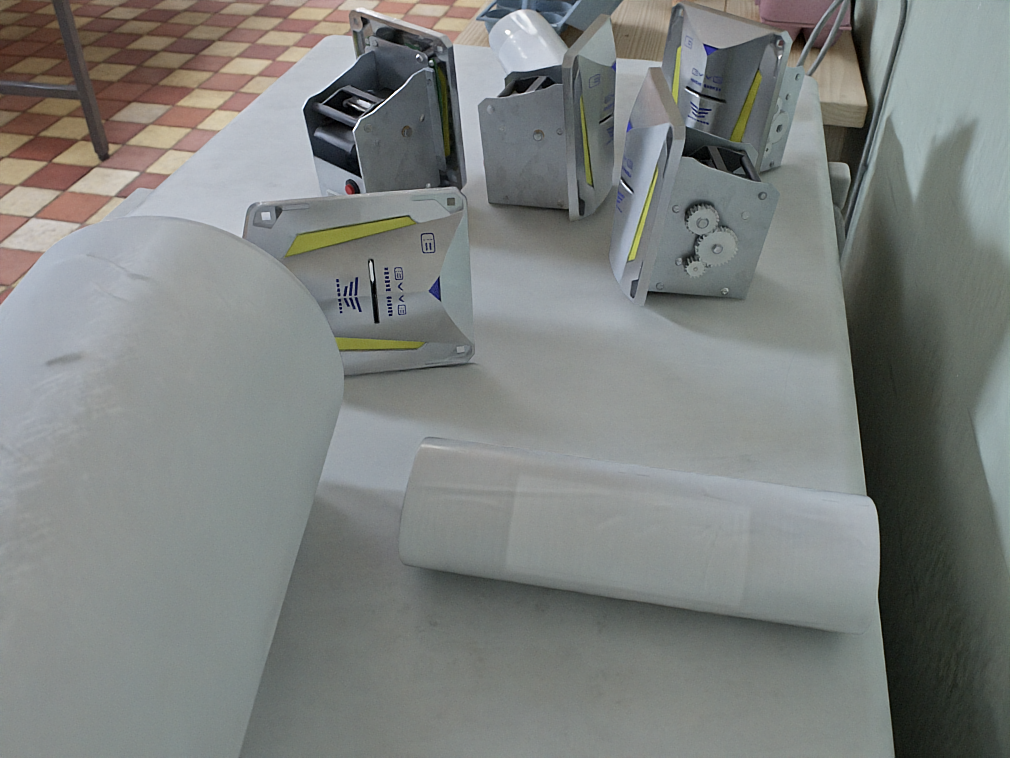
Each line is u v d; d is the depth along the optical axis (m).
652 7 1.260
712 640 0.402
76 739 0.227
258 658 0.311
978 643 0.500
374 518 0.457
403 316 0.522
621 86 0.901
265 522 0.324
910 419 0.702
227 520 0.303
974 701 0.493
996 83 0.609
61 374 0.302
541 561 0.386
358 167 0.705
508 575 0.394
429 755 0.360
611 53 0.644
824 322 0.590
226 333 0.348
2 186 2.559
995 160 0.590
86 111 2.590
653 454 0.494
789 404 0.526
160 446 0.297
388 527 0.453
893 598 0.675
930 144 0.759
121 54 3.383
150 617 0.261
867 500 0.389
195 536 0.288
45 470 0.271
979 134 0.631
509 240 0.669
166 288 0.348
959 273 0.633
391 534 0.449
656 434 0.506
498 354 0.562
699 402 0.528
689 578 0.377
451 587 0.424
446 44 0.628
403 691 0.382
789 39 0.642
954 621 0.543
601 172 0.678
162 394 0.311
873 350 0.861
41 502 0.262
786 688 0.383
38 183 2.573
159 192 0.726
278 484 0.339
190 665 0.267
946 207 0.687
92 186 2.557
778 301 0.608
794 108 0.737
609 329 0.583
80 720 0.230
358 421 0.514
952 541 0.567
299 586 0.424
